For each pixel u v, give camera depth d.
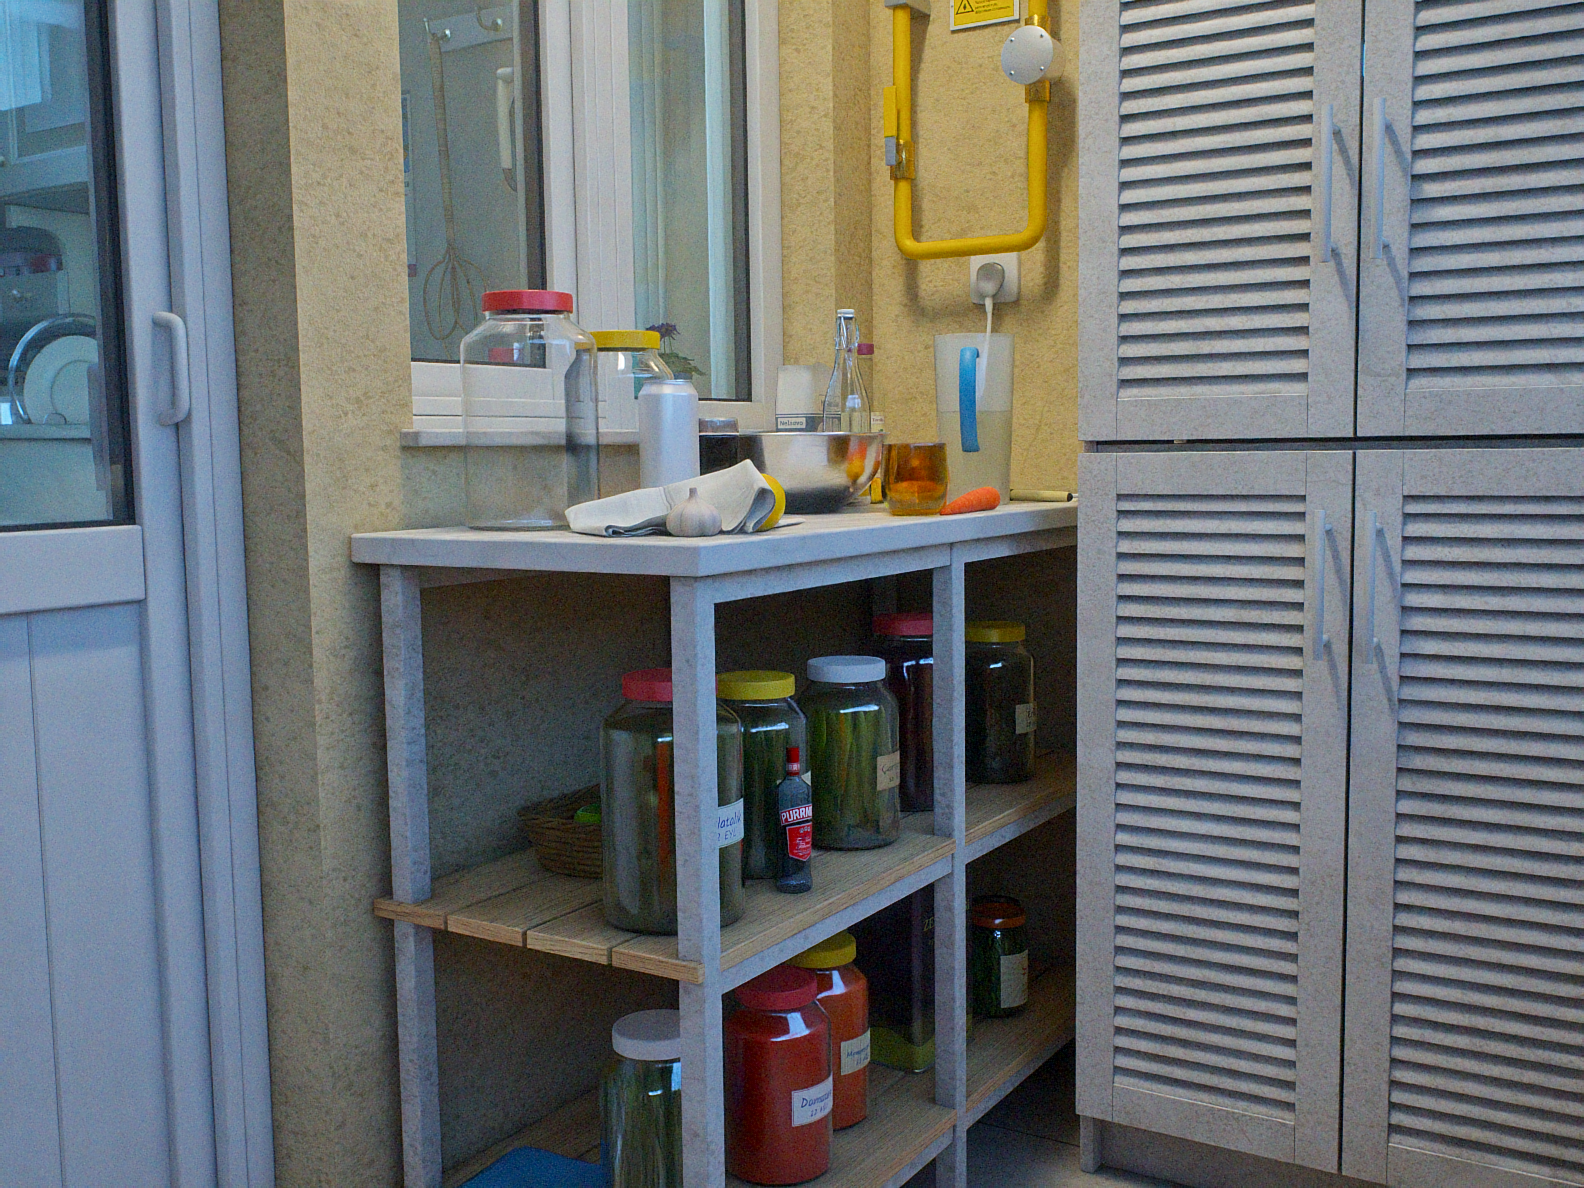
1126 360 1.877
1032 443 2.389
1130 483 1.876
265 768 1.629
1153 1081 1.936
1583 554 1.624
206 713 1.582
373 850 1.653
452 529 1.666
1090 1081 1.974
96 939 1.532
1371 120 1.693
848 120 2.429
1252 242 1.784
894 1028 2.022
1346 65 1.702
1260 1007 1.850
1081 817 1.948
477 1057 1.801
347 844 1.622
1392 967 1.764
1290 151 1.749
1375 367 1.714
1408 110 1.672
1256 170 1.777
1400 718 1.735
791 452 1.858
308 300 1.552
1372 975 1.774
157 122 1.536
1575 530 1.626
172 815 1.582
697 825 1.419
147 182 1.529
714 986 1.446
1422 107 1.674
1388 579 1.726
